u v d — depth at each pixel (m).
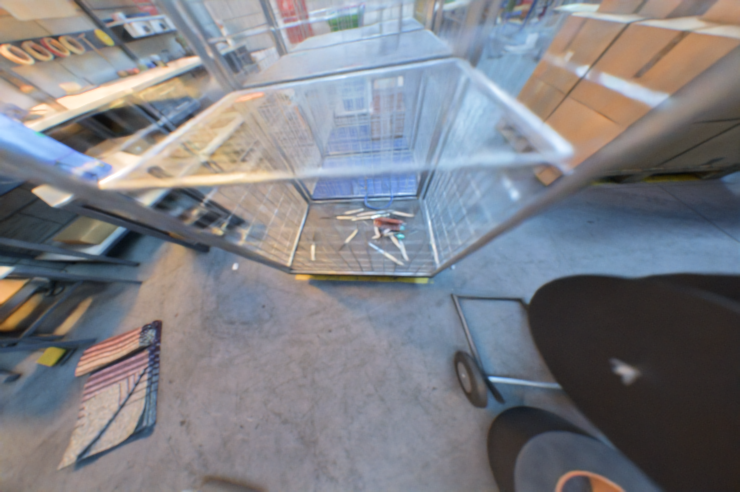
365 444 0.679
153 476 0.702
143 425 0.767
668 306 0.300
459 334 0.844
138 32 1.734
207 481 0.676
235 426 0.757
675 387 0.294
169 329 1.044
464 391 0.683
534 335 0.567
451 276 1.010
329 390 0.786
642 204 1.119
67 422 0.843
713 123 0.841
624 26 0.882
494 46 3.661
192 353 0.950
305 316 0.986
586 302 0.421
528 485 0.495
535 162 0.216
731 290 0.341
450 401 0.717
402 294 0.987
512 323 0.843
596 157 0.213
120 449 0.762
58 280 1.336
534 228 1.119
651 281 0.318
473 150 0.244
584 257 0.976
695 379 0.275
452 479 0.606
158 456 0.734
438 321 0.888
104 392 0.857
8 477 0.756
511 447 0.557
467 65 0.451
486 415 0.682
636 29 0.842
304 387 0.804
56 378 0.966
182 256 1.370
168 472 0.703
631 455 0.348
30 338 0.999
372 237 1.035
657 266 0.904
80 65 1.559
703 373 0.268
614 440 0.373
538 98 1.367
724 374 0.251
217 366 0.899
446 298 0.945
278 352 0.900
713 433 0.261
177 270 1.296
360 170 0.247
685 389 0.284
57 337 1.082
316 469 0.658
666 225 1.021
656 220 1.046
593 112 1.016
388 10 0.100
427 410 0.710
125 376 0.892
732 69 0.117
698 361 0.272
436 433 0.671
